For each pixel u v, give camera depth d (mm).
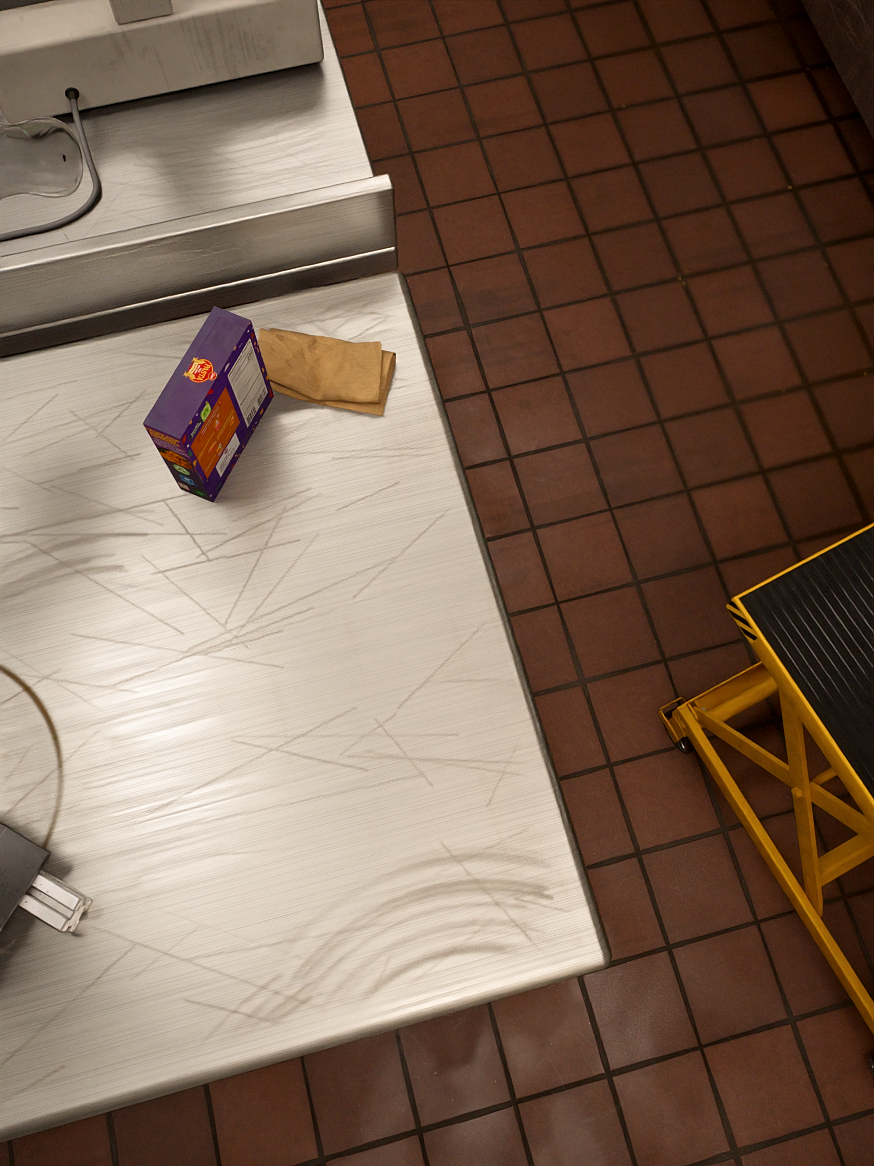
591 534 1917
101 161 1095
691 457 1972
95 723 884
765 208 2175
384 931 825
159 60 1067
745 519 1927
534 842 848
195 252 982
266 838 850
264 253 1010
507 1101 1589
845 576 1210
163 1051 795
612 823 1734
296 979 812
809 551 1904
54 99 1078
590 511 1934
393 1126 1577
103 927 826
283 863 843
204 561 936
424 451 974
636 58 2321
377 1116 1582
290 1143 1570
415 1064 1607
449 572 931
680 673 1824
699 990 1643
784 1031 1622
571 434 1990
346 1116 1582
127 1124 1580
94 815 857
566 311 2088
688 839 1725
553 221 2165
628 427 1995
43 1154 1566
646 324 2076
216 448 911
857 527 1920
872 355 2049
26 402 994
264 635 911
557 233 2155
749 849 1719
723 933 1673
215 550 939
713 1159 1560
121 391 997
